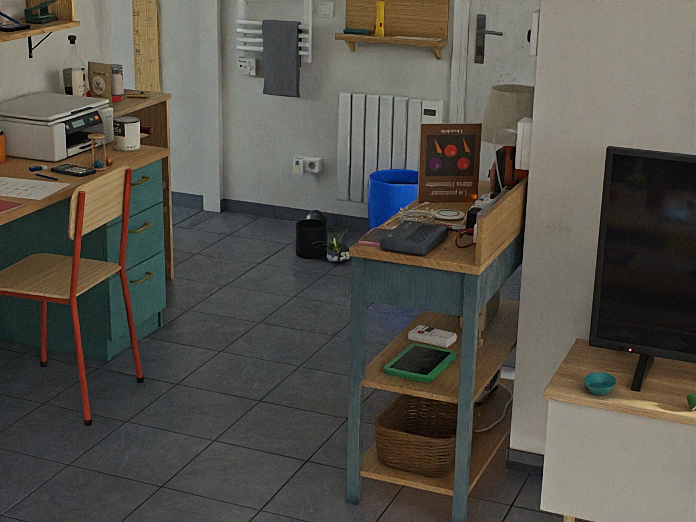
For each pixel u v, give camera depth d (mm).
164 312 5072
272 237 6078
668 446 3185
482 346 3742
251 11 6103
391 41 5710
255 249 5892
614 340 3362
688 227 3192
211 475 3765
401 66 5881
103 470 3782
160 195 4726
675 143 3352
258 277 5508
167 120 5217
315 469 3814
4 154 4425
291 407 4238
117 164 4428
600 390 3215
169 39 6330
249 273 5558
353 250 3359
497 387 4146
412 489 3707
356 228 6221
